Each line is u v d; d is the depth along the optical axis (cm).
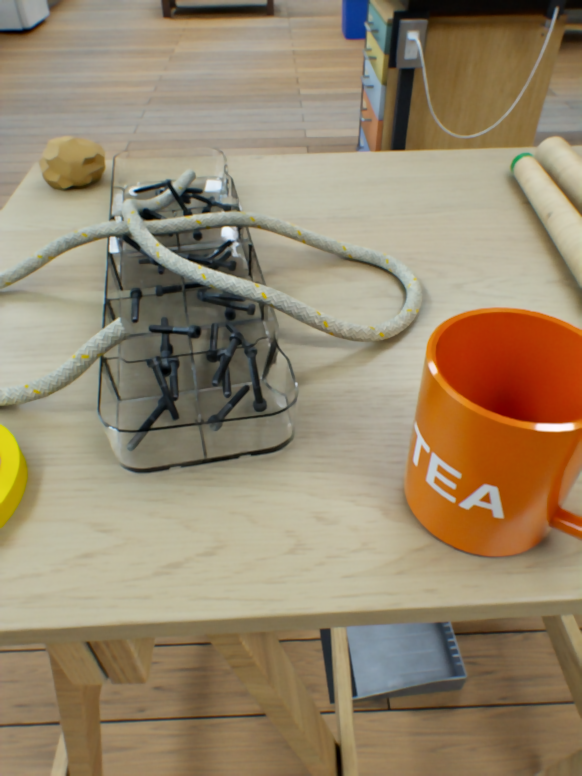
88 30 459.4
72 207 57.7
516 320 27.7
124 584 27.5
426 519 28.9
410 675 93.7
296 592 27.1
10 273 45.4
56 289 46.6
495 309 27.6
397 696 91.6
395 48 160.6
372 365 39.2
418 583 27.4
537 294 45.4
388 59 167.9
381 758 85.4
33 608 26.7
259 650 43.2
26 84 348.6
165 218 46.3
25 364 39.7
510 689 92.4
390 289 46.1
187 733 88.2
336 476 32.2
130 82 349.6
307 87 338.2
